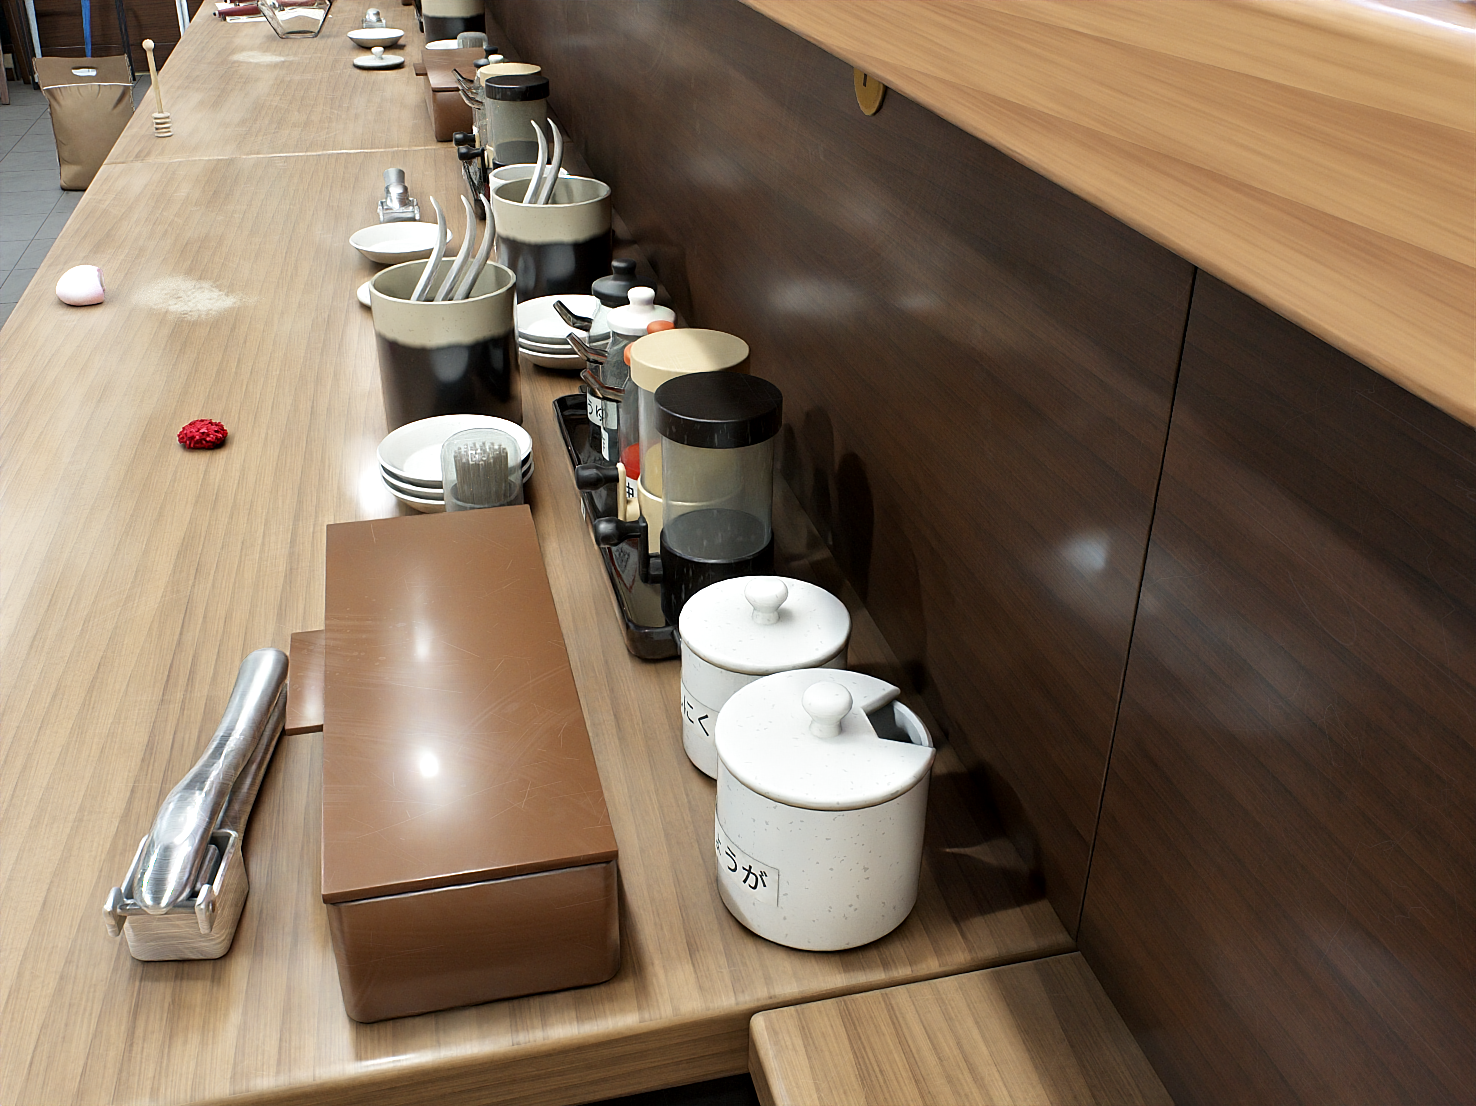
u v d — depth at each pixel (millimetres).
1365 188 136
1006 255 518
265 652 636
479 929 473
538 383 994
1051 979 508
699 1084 548
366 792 495
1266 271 154
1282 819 383
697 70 977
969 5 222
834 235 716
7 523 798
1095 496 470
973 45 222
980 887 550
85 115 4537
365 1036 479
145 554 769
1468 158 123
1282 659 375
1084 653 491
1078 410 476
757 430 640
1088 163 190
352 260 1237
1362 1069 358
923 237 597
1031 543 524
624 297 849
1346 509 342
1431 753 321
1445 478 308
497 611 603
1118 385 447
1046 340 493
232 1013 486
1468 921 314
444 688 552
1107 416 456
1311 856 371
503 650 577
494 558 644
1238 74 154
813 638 581
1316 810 367
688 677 591
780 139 793
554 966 490
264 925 524
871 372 682
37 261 3974
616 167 1359
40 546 775
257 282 1180
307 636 584
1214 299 389
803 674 544
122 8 6158
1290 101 146
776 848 495
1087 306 461
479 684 555
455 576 629
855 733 511
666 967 510
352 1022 484
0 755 610
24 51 6314
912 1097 461
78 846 560
